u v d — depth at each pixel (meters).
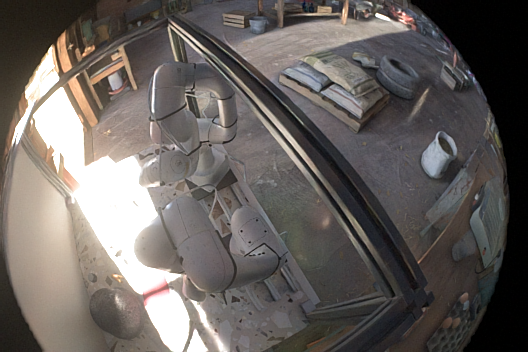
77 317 0.589
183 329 0.727
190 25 0.484
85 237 0.871
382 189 1.773
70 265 0.730
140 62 2.774
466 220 0.745
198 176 0.865
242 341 0.711
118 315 0.616
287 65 2.511
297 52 2.674
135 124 2.150
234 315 0.751
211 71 0.525
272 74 2.418
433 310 0.602
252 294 0.766
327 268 1.527
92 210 0.928
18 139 0.343
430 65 3.065
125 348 0.676
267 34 2.954
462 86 2.792
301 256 1.570
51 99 2.839
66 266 0.694
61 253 0.695
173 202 0.409
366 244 0.242
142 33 0.557
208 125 0.696
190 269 0.366
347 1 2.794
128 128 2.133
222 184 0.934
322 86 2.049
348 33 3.164
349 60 2.644
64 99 2.673
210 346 0.702
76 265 0.782
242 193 0.946
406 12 4.203
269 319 0.743
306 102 2.200
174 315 0.748
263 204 1.737
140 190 0.964
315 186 0.297
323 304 1.424
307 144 0.285
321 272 1.518
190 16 3.645
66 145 2.130
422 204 1.706
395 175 1.831
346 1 2.795
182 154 0.569
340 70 1.902
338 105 2.191
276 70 2.457
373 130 2.051
